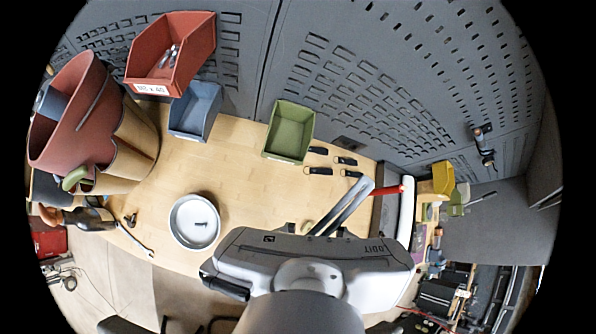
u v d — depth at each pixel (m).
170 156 0.374
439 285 1.429
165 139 0.374
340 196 0.528
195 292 0.979
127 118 0.181
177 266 0.320
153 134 0.302
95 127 0.103
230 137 0.446
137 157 0.228
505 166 0.258
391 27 0.128
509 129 0.132
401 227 0.564
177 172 0.375
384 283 0.083
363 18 0.130
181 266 0.324
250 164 0.451
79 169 0.085
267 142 0.395
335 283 0.098
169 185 0.360
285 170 0.482
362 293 0.087
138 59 0.113
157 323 0.697
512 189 0.269
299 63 0.242
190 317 0.876
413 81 0.205
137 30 0.111
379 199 0.544
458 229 0.600
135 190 0.314
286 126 0.421
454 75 0.143
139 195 0.317
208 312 0.960
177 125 0.321
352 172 0.552
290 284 0.106
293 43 0.200
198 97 0.351
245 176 0.440
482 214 0.454
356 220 0.532
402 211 0.588
